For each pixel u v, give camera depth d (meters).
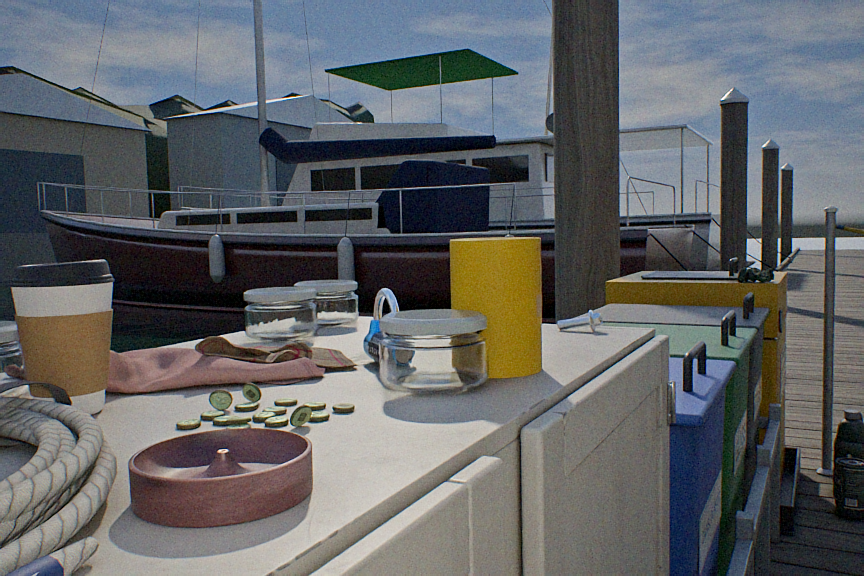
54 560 0.266
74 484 0.350
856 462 2.323
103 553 0.298
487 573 0.412
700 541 1.054
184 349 0.656
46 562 0.264
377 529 0.333
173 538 0.311
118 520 0.332
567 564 0.562
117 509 0.346
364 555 0.307
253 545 0.302
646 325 1.801
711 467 1.149
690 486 1.002
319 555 0.303
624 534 0.723
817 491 2.557
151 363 0.636
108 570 0.283
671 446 0.987
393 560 0.322
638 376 0.742
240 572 0.278
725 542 1.432
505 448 0.481
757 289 2.226
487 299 0.620
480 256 0.618
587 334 0.861
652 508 0.841
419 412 0.514
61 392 0.488
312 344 0.836
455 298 0.641
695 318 1.910
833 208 2.639
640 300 2.389
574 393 0.593
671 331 1.691
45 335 0.501
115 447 0.447
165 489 0.321
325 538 0.308
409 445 0.436
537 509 0.494
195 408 0.542
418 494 0.377
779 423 2.096
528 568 0.500
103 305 0.524
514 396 0.556
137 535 0.315
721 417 1.239
